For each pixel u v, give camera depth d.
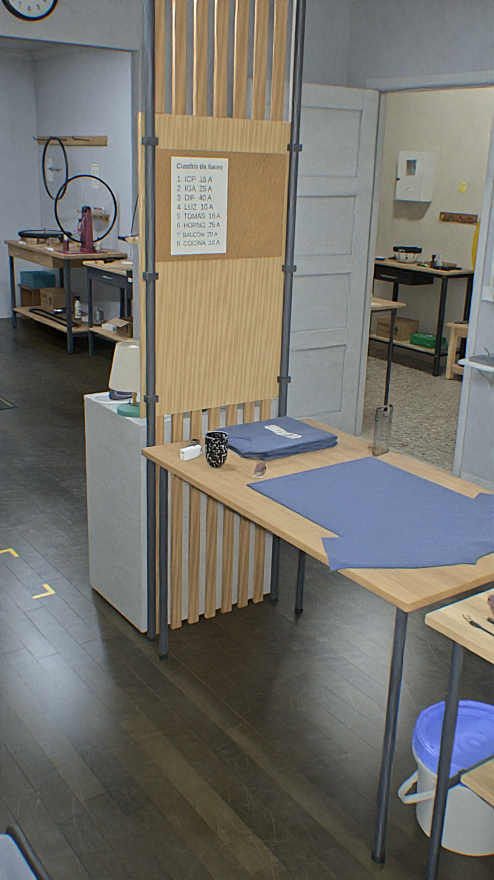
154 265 2.677
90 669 2.903
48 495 4.368
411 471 2.642
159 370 2.828
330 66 4.884
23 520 4.062
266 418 3.149
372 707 2.750
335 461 2.708
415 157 7.198
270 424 2.949
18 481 4.541
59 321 7.719
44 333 8.294
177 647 3.051
